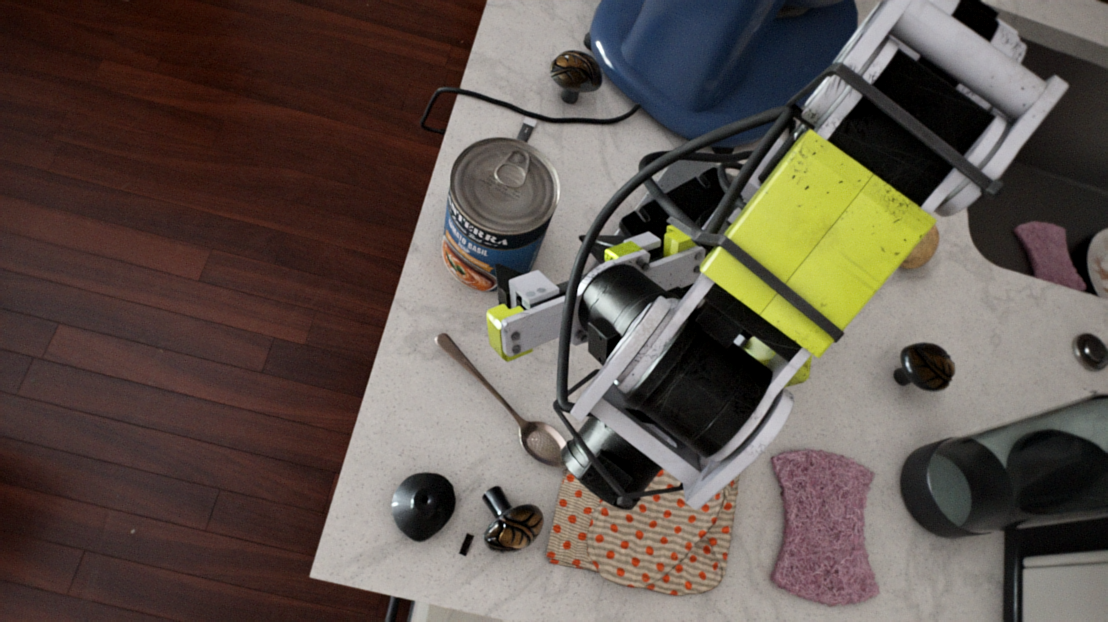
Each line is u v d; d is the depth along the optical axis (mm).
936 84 286
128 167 1595
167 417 1416
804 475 615
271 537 1370
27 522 1302
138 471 1369
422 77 1827
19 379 1390
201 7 1787
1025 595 598
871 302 707
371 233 1642
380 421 578
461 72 1855
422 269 634
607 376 336
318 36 1817
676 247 495
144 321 1476
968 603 610
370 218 1655
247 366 1481
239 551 1351
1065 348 731
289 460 1428
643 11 673
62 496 1329
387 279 1608
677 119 713
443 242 625
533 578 555
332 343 1531
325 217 1636
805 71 758
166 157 1620
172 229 1560
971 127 286
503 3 764
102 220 1539
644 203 687
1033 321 736
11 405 1370
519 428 594
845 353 680
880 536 619
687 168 712
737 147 749
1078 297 760
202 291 1522
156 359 1453
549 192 557
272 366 1490
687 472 365
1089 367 723
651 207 676
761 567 590
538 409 606
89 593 1279
